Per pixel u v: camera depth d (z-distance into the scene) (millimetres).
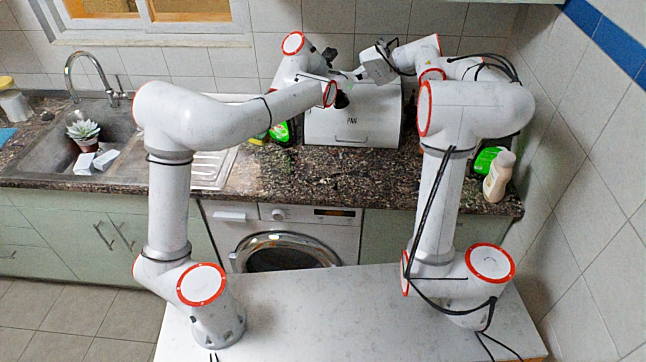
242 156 1406
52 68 1670
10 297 1985
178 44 1531
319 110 1386
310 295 1071
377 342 969
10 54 1639
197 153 1432
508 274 867
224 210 1379
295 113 921
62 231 1577
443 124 720
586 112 896
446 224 828
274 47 1504
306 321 1014
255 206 1346
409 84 1560
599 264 821
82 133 1652
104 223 1504
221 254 1595
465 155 752
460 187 801
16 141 1510
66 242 1636
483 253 911
